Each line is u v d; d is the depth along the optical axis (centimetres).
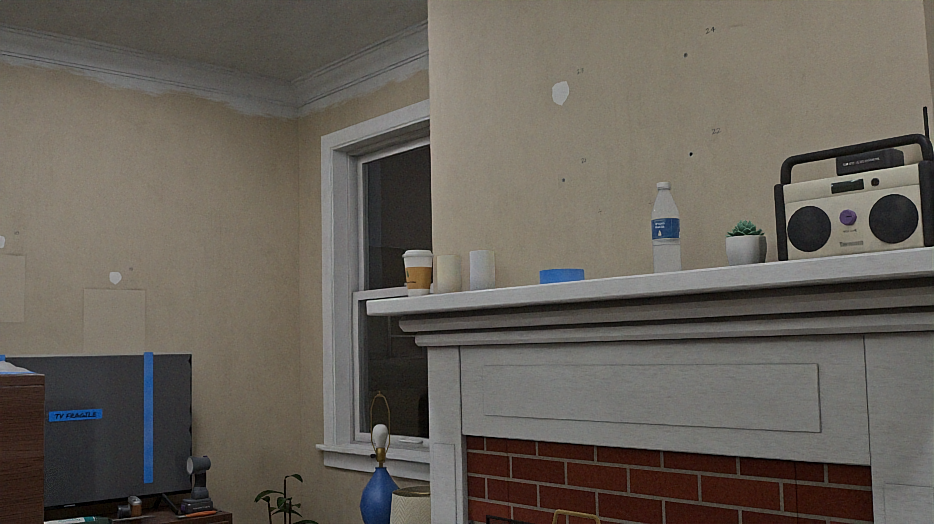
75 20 331.1
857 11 180.1
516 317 232.4
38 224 342.7
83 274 352.9
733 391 194.1
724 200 201.7
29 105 343.9
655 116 216.9
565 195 237.6
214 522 340.3
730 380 194.7
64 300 347.0
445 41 277.4
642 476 213.4
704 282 181.6
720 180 202.7
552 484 234.7
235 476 389.6
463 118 269.5
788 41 191.4
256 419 398.8
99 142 361.5
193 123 390.3
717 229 202.7
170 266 377.8
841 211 163.2
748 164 197.5
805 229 168.2
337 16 336.3
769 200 193.4
